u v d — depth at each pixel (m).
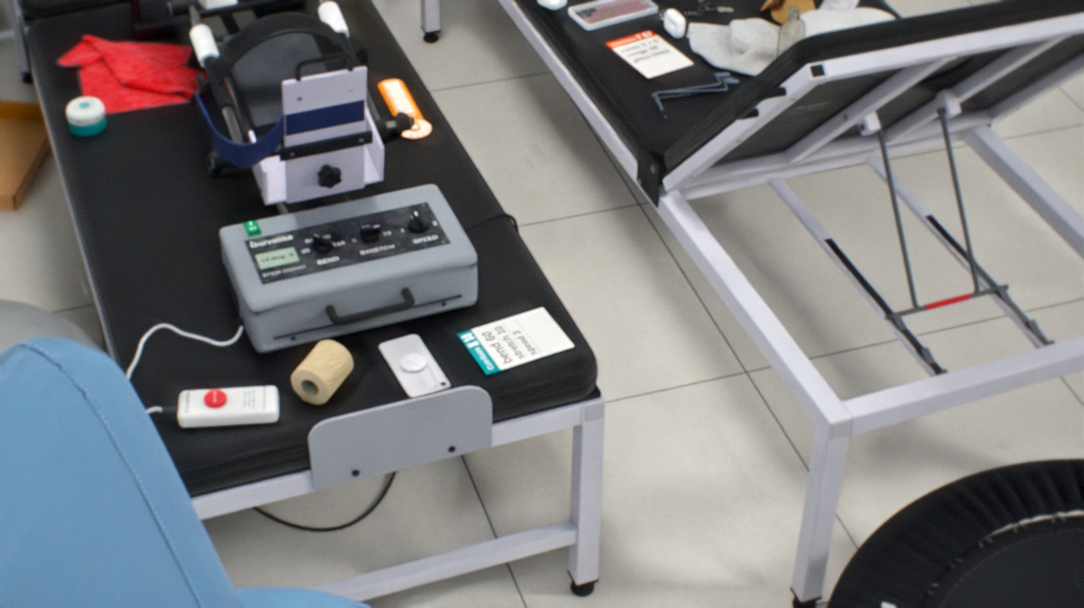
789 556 3.002
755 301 2.847
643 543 3.025
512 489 3.128
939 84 2.849
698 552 3.009
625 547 3.017
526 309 2.705
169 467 1.634
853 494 3.124
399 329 2.666
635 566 2.982
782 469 3.175
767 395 3.336
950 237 3.044
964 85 2.859
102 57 3.290
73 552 1.493
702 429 3.259
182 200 2.932
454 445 2.583
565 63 3.402
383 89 3.210
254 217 2.894
